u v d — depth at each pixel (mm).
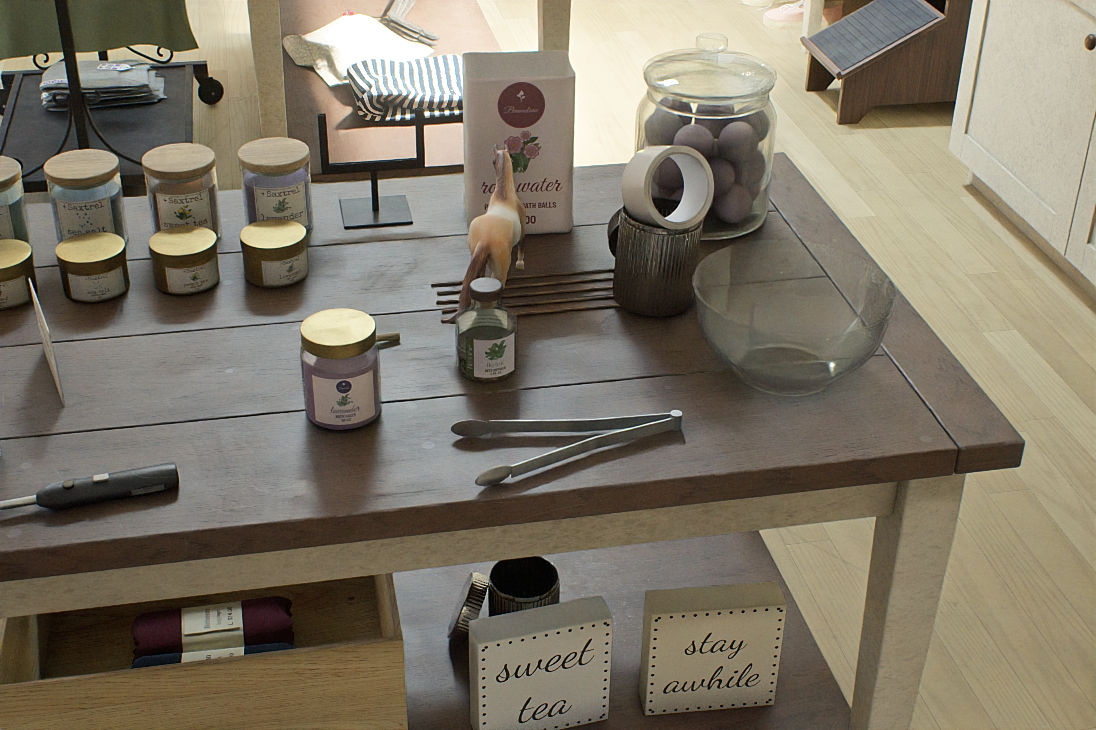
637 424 1518
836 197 3802
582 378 1603
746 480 1467
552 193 1871
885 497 1595
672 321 1712
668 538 1563
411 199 1982
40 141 3722
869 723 1755
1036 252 3554
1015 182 3519
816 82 4425
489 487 1432
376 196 1929
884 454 1489
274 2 3062
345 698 1745
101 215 1799
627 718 1890
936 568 1636
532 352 1648
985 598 2468
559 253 1854
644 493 1450
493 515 1427
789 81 4507
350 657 1713
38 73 4114
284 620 1954
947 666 2327
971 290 3386
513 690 1810
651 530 1553
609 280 1795
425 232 1898
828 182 3881
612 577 2127
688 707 1896
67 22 3330
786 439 1510
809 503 1577
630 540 1554
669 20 4978
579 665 1823
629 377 1607
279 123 3204
